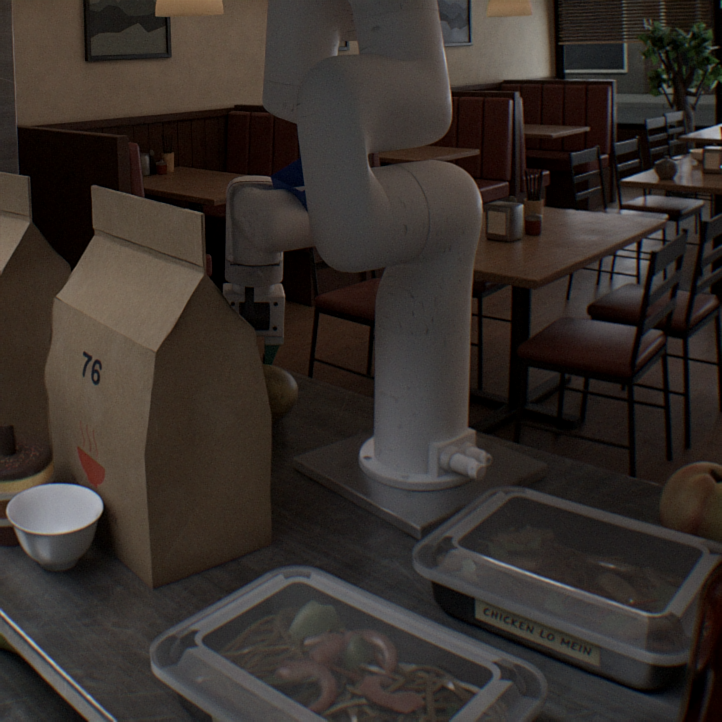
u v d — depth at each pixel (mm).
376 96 781
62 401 800
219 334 710
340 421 994
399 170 809
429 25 829
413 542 719
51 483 769
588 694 496
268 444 730
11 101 1337
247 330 720
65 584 678
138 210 780
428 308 797
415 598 634
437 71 822
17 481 740
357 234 760
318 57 980
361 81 781
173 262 734
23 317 933
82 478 772
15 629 617
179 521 685
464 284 805
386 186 781
